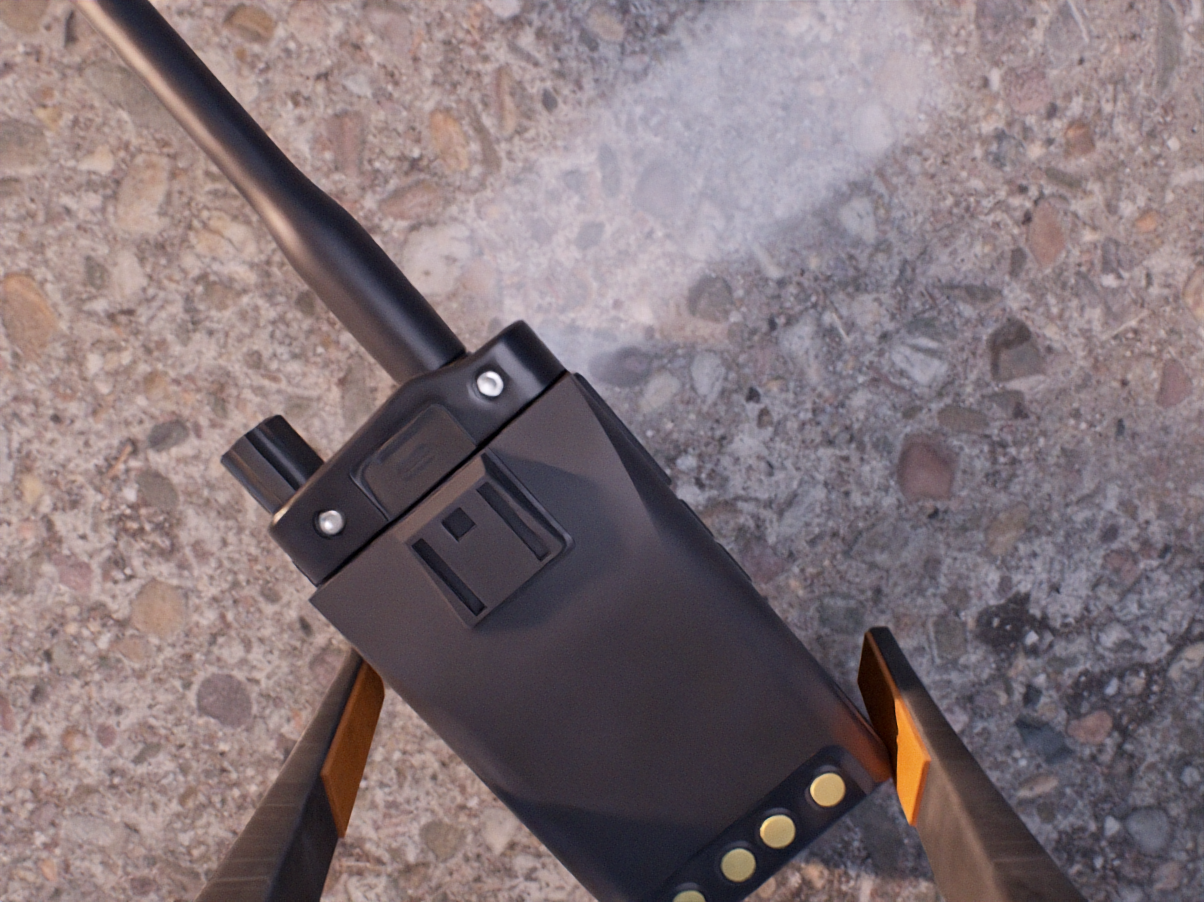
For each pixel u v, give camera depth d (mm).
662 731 135
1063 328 172
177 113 133
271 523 135
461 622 129
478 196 160
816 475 172
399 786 173
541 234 162
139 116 154
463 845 175
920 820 133
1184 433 177
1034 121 166
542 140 160
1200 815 188
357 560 133
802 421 170
